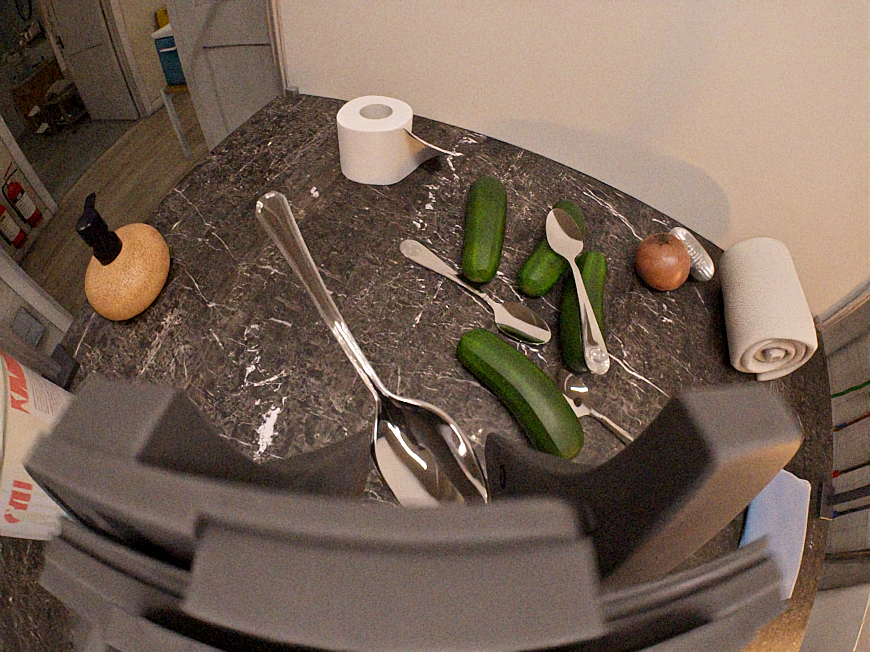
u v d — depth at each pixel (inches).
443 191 17.81
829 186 10.67
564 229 14.94
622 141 16.96
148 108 75.20
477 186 15.86
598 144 17.87
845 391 32.74
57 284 50.11
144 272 12.00
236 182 17.18
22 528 4.45
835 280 14.45
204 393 12.27
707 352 15.29
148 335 12.96
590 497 2.14
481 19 13.95
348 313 14.33
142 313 13.36
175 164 66.61
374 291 14.87
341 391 12.95
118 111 74.08
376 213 16.75
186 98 81.51
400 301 14.78
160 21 57.63
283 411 12.39
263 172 17.61
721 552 10.85
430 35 15.66
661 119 14.63
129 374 12.09
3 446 4.15
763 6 6.15
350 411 12.67
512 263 16.18
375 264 15.45
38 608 5.83
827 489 11.58
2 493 3.79
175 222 15.73
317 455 3.63
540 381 11.94
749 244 13.63
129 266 11.53
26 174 43.52
